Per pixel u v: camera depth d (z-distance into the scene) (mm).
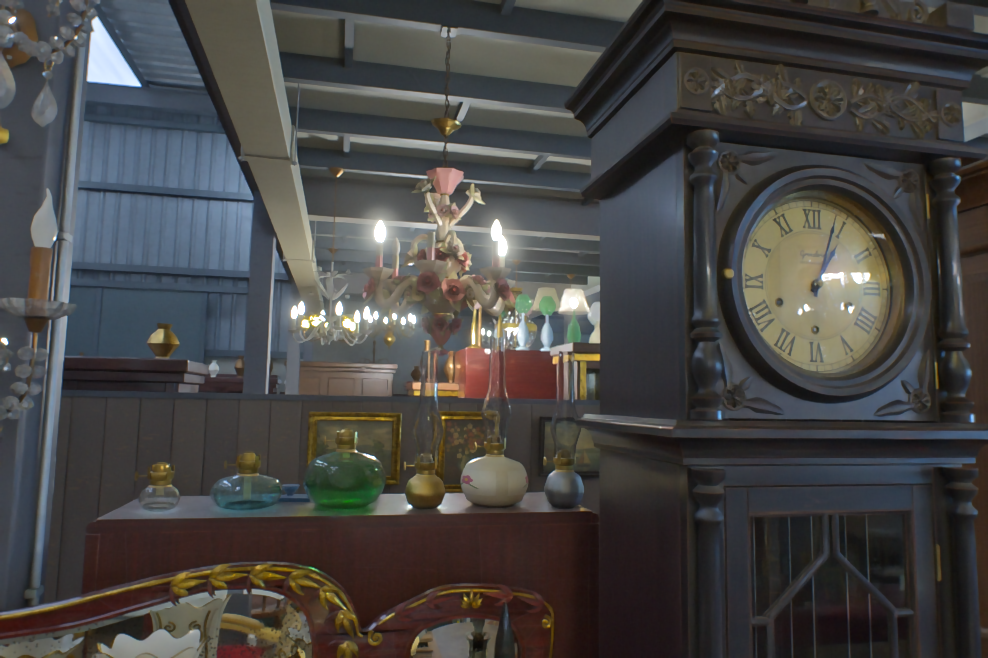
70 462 3216
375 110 3688
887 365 1023
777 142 1016
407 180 4869
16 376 1075
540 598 1105
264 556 1297
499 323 6078
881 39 1028
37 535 1119
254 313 4612
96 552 1236
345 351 12264
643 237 1119
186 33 2685
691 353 968
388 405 3561
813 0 1034
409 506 1462
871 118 1049
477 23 2645
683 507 954
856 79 1051
